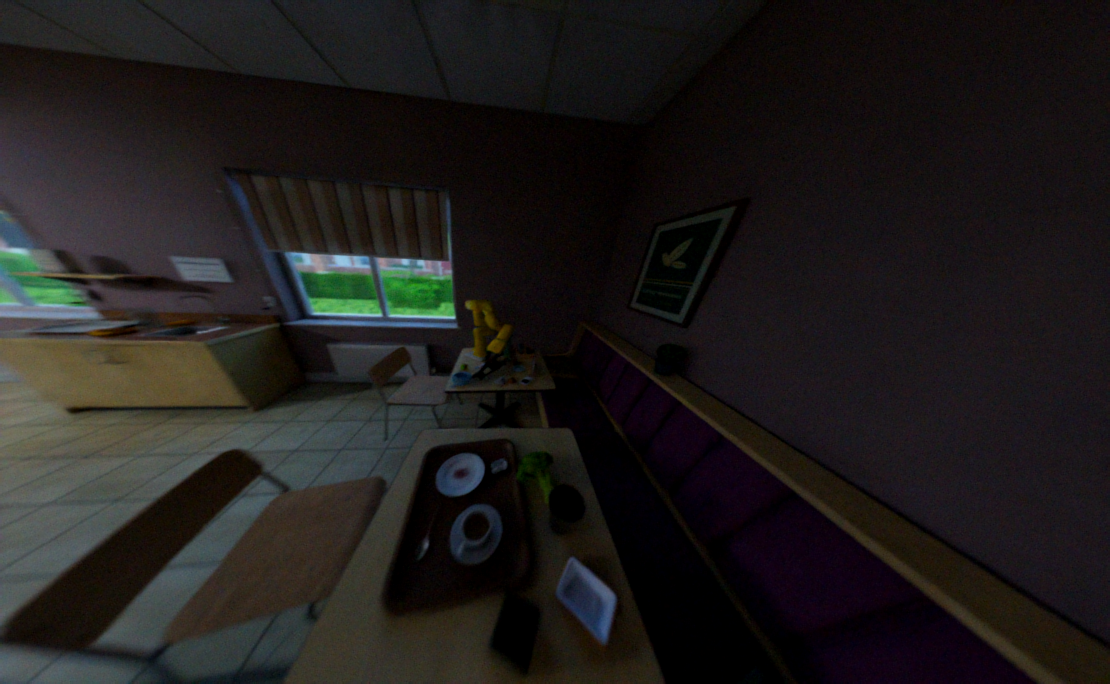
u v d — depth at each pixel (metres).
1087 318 0.337
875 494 0.517
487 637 0.429
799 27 0.699
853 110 0.579
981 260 0.414
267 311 1.885
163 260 1.645
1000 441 0.391
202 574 0.873
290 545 0.716
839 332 0.585
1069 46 0.356
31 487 1.147
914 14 0.497
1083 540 0.333
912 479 0.472
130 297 1.748
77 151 1.338
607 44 0.966
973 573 0.382
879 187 0.532
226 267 1.700
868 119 0.554
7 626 0.376
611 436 1.269
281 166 1.444
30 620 0.394
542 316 2.112
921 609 0.400
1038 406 0.364
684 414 0.906
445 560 0.534
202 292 1.772
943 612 0.379
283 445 1.481
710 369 0.941
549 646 0.422
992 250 0.405
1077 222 0.345
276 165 1.440
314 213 1.605
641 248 1.470
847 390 0.566
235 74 1.241
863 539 0.433
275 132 1.366
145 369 1.515
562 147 1.511
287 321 1.940
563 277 1.946
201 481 0.655
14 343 1.364
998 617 0.332
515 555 0.550
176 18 0.956
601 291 2.037
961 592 0.357
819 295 0.625
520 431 0.969
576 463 0.825
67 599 0.431
